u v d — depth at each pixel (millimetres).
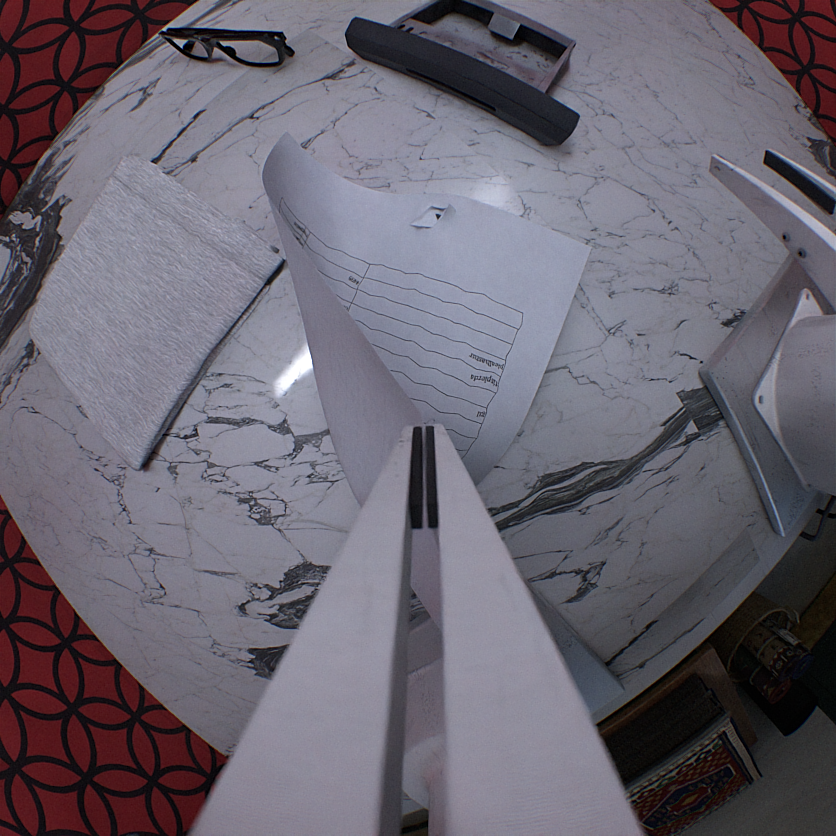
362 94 242
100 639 310
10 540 282
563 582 276
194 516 284
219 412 274
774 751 750
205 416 274
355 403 157
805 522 264
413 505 69
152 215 253
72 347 265
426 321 216
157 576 293
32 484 293
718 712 666
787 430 222
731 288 244
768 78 205
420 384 217
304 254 131
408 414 110
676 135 231
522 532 273
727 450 259
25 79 156
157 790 222
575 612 279
